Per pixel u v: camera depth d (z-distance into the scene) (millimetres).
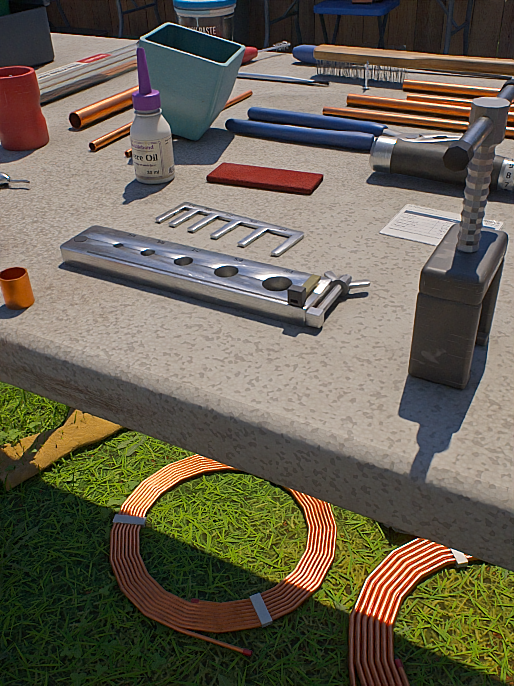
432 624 1064
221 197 588
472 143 282
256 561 1171
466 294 333
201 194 595
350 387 371
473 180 328
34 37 984
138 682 1004
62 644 1057
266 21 3285
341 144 675
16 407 1528
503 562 319
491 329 412
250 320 428
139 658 1034
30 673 1020
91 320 434
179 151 687
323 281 438
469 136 285
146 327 425
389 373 380
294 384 374
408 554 1157
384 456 329
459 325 344
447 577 1133
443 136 662
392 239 513
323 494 355
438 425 344
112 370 393
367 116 744
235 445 369
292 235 517
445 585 1121
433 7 3471
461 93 808
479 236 345
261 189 600
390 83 870
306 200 578
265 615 1073
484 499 307
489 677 991
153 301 451
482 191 330
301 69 944
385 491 332
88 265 485
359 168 634
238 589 1127
